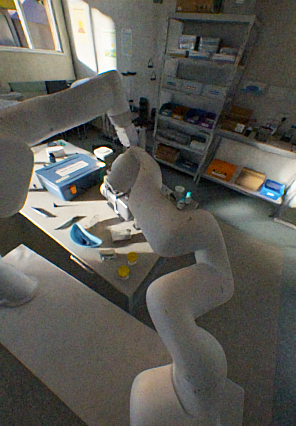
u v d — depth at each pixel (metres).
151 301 0.244
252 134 1.989
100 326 0.625
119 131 0.561
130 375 0.539
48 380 0.513
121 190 0.458
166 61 2.266
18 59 2.493
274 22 1.585
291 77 1.728
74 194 1.002
